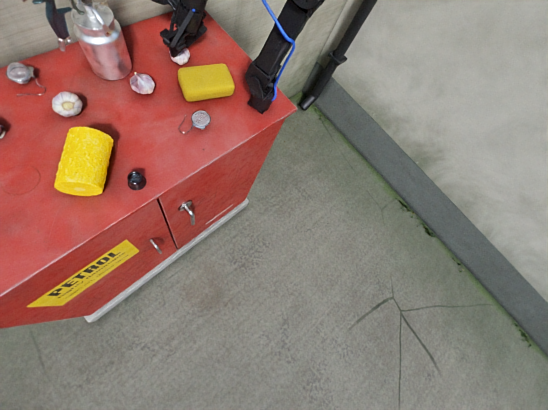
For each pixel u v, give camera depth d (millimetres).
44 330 1294
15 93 635
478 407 1686
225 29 1080
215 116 750
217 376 1405
